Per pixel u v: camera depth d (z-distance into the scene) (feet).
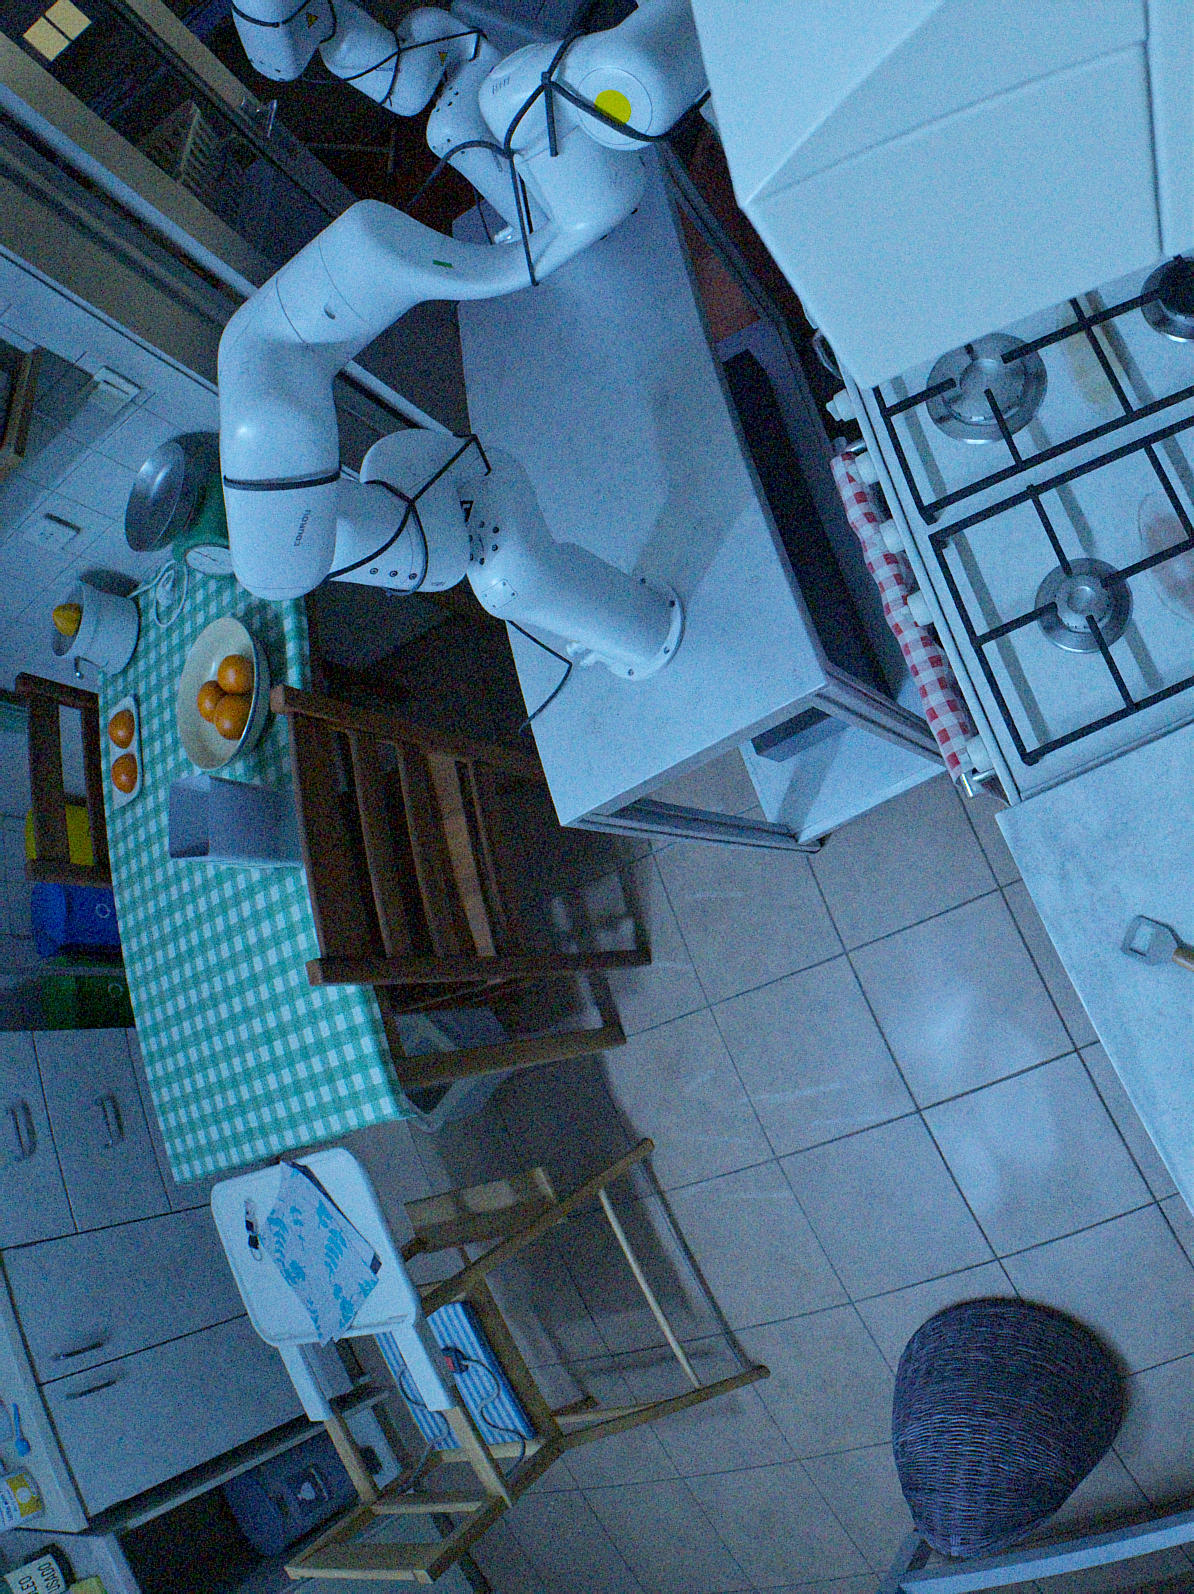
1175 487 3.493
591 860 5.789
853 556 5.876
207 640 3.517
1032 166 0.651
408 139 7.979
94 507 3.254
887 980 5.589
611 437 3.740
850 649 5.364
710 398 3.776
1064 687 3.293
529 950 4.391
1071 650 3.322
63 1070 3.268
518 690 6.145
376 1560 1.892
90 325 2.541
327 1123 2.996
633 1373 4.644
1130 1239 5.091
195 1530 2.662
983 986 5.581
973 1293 4.967
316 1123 2.990
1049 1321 4.779
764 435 5.769
